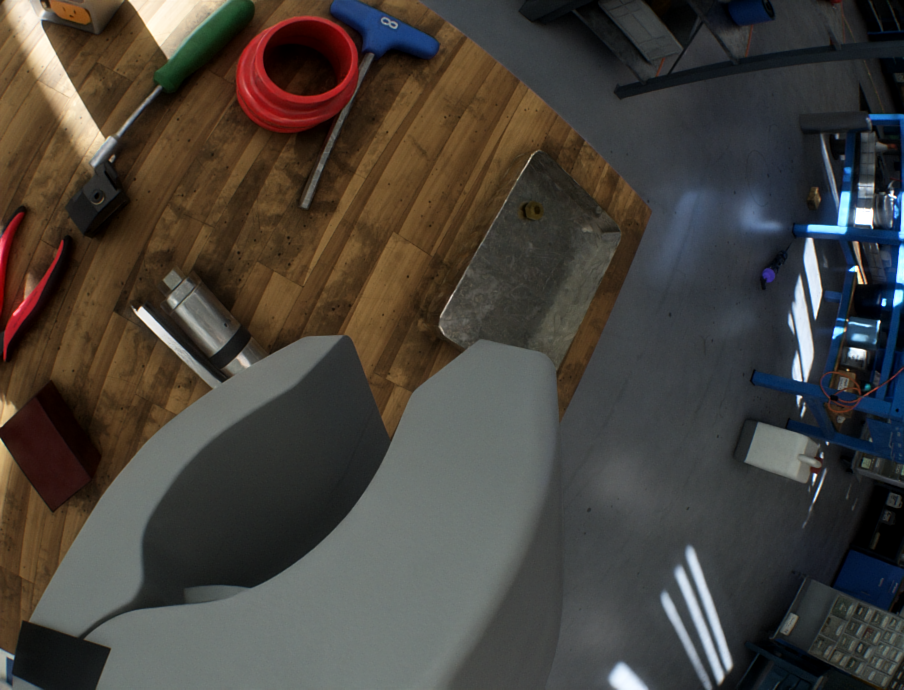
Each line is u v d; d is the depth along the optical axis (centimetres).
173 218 34.1
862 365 208.6
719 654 303.8
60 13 23.1
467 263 44.0
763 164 219.5
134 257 33.1
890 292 233.6
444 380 9.6
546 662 9.8
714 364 214.0
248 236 37.3
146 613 5.7
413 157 42.7
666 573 227.2
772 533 297.0
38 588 30.8
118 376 33.8
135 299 33.6
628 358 183.1
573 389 55.7
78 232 30.3
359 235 41.7
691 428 212.4
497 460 7.4
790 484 296.5
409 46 38.9
